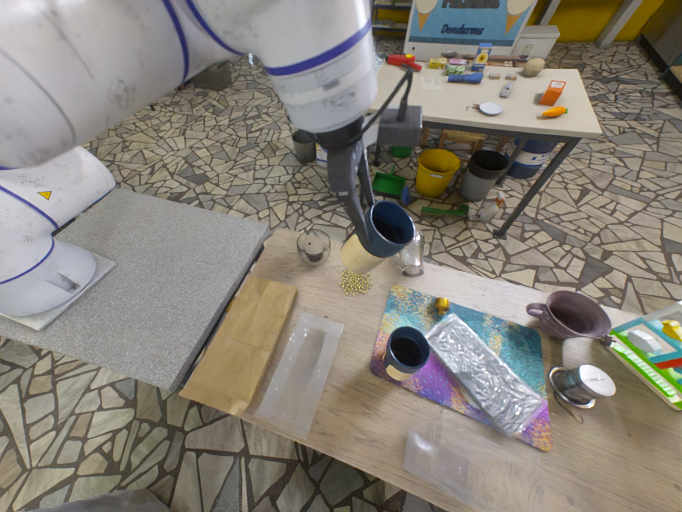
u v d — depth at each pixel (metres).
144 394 1.361
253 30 0.219
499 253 1.812
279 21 0.202
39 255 0.678
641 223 1.941
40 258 0.681
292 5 0.194
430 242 1.877
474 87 1.568
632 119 2.668
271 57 0.226
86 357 0.667
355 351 0.657
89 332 0.702
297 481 1.158
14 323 0.724
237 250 0.843
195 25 0.226
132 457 1.226
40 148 0.172
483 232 1.920
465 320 0.693
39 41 0.157
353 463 0.536
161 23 0.206
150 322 0.712
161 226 0.908
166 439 1.255
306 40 0.208
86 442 1.266
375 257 0.431
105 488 1.177
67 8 0.165
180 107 3.046
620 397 0.604
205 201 2.160
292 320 0.705
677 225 1.925
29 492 1.191
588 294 1.636
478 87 1.566
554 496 0.516
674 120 2.621
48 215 0.668
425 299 0.728
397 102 1.497
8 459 1.255
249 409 0.591
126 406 1.337
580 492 0.520
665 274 1.711
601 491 0.522
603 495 0.520
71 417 1.323
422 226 1.963
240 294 0.723
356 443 0.554
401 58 1.735
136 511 0.969
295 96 0.245
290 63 0.222
